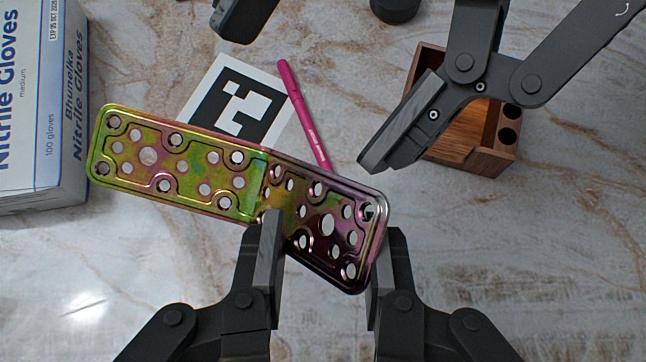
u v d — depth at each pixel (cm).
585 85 44.6
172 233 39.5
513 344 37.3
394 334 12.2
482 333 12.3
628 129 43.3
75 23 42.3
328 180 16.2
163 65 44.5
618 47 46.0
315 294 38.2
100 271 38.4
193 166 19.3
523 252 39.6
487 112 42.6
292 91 42.5
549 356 37.0
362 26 46.2
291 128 42.7
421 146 14.2
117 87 43.7
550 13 47.1
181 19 46.1
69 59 40.0
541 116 43.5
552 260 39.4
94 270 38.5
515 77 12.5
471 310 12.9
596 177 41.8
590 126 43.3
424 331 12.9
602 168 42.0
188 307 12.7
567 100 44.1
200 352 12.6
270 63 44.7
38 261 38.6
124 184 19.3
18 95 37.8
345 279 15.0
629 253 39.7
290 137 42.4
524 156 42.2
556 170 41.9
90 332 37.0
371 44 45.6
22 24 39.9
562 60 11.9
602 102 44.1
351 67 44.7
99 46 45.0
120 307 37.6
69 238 39.2
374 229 14.4
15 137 36.7
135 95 43.4
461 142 41.9
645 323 37.9
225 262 38.9
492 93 13.2
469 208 40.7
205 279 38.4
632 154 42.5
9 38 39.4
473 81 12.9
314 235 16.4
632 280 39.0
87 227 39.5
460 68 12.9
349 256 15.0
